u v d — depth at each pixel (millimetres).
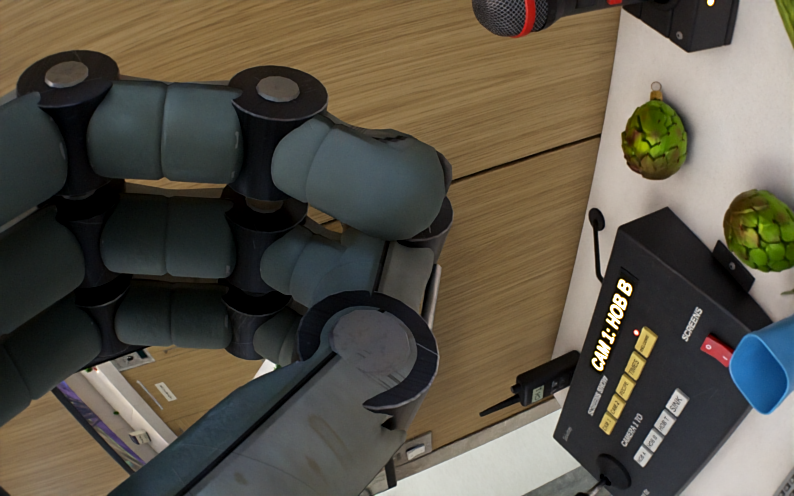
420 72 555
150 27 425
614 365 733
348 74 527
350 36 501
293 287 89
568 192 764
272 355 103
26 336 85
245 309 100
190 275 91
